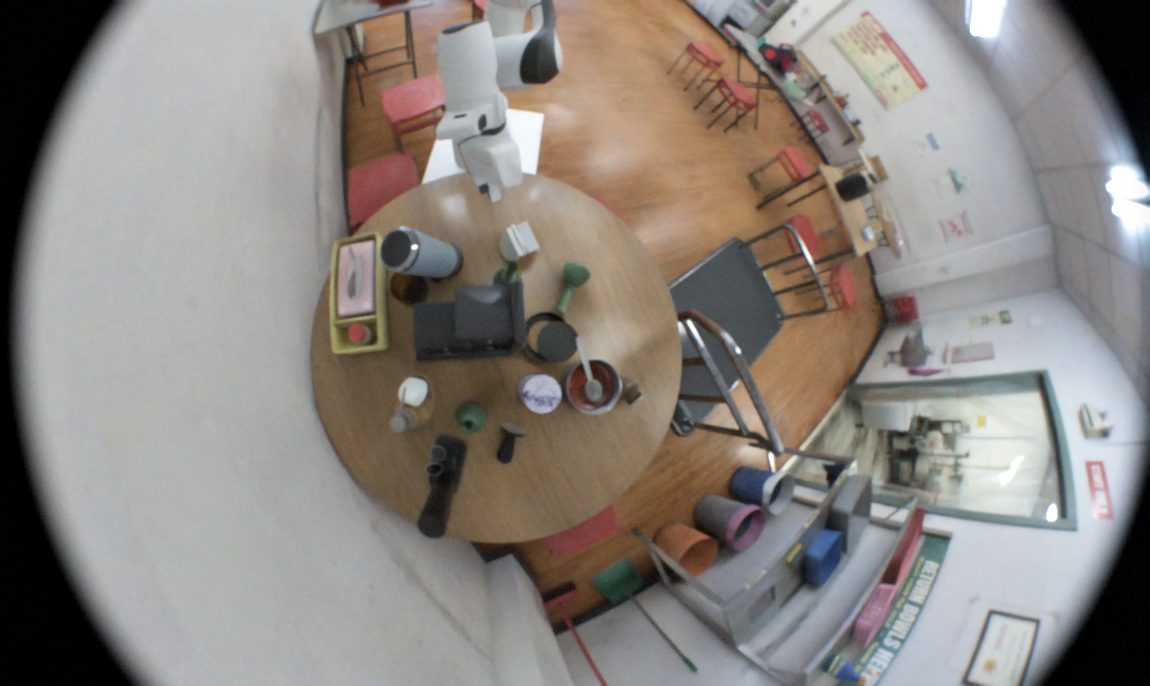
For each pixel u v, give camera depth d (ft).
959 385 3.901
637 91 6.586
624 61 6.724
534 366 2.335
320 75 2.509
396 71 4.520
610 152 5.904
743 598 2.447
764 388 6.407
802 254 4.276
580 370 2.376
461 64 0.919
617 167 5.893
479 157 1.379
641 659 2.851
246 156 1.098
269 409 1.155
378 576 1.364
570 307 2.489
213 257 0.828
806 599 2.615
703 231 6.382
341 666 0.495
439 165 2.830
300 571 0.744
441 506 1.377
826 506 3.104
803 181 5.593
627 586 4.605
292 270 1.893
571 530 3.152
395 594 1.388
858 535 2.956
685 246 6.133
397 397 1.798
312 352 1.748
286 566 0.676
